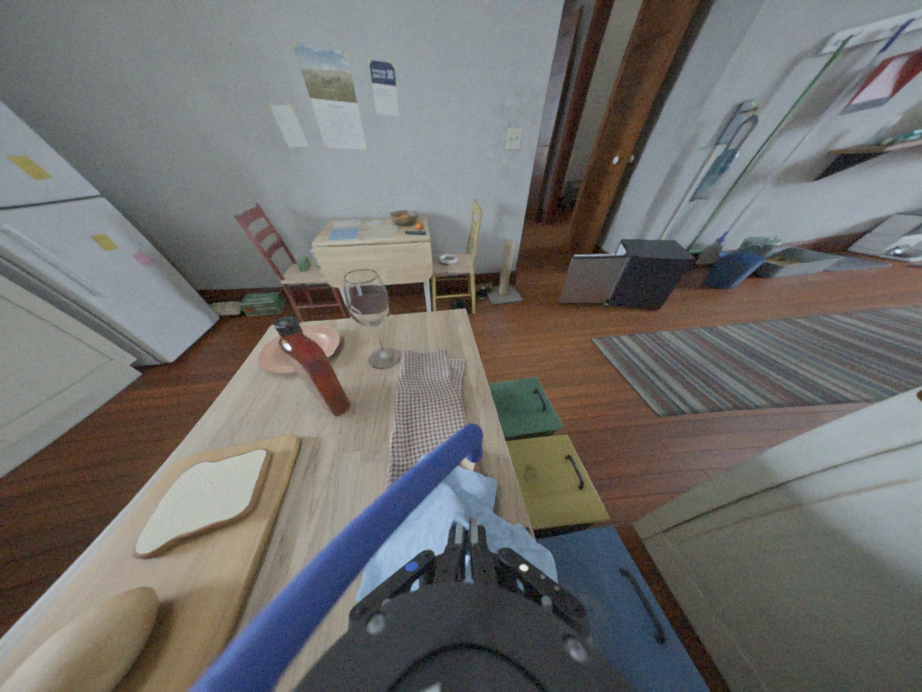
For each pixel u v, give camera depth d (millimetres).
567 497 771
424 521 284
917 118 2398
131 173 1853
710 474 1312
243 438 479
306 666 294
